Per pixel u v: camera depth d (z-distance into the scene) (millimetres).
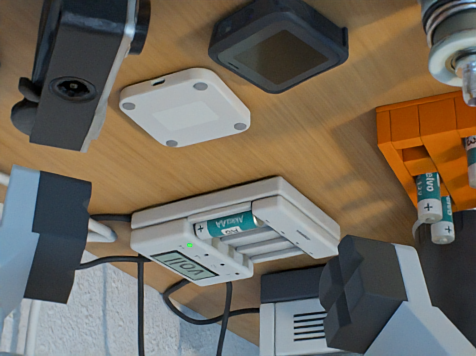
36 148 569
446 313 575
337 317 172
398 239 699
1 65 482
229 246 664
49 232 146
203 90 485
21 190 150
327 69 451
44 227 146
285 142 558
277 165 587
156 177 605
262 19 415
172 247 636
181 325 852
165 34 455
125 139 557
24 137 556
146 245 634
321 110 522
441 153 514
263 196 595
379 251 173
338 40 437
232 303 848
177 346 838
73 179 157
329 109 521
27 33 455
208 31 452
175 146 542
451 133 493
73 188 155
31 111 397
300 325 730
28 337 616
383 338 171
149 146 565
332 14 438
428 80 491
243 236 647
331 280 178
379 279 167
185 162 584
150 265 758
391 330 168
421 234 617
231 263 666
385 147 509
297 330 729
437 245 597
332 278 179
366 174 597
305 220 613
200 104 499
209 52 440
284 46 434
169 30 452
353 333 171
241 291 816
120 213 660
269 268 761
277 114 527
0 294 143
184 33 454
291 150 567
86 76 366
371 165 585
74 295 711
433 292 589
